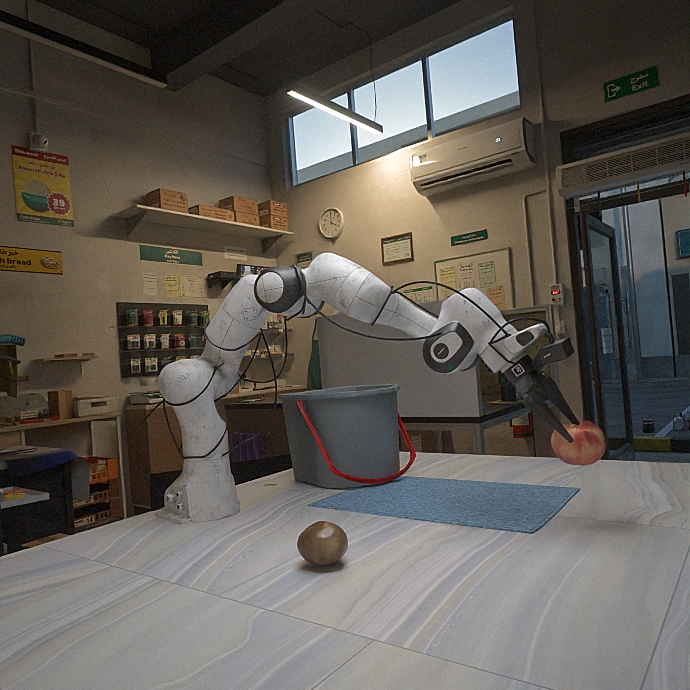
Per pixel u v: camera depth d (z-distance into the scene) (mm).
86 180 4571
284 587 912
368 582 906
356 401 1544
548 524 1121
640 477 1431
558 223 4350
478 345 1123
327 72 5692
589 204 4249
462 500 1335
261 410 3672
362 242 5495
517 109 4587
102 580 1008
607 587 818
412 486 1514
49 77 4395
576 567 899
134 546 1192
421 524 1188
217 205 5624
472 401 2690
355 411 1544
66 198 4427
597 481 1425
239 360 1395
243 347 1369
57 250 4346
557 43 4309
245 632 769
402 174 5193
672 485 1332
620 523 1092
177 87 5230
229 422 3870
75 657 736
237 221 5499
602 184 3980
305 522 1270
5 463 2151
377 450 1563
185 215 4874
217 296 5538
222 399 5476
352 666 663
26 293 4144
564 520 1138
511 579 873
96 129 4672
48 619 860
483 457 1852
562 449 1065
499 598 811
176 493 1371
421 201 5080
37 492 1979
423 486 1504
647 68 3939
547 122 4375
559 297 4326
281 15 4269
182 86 5219
